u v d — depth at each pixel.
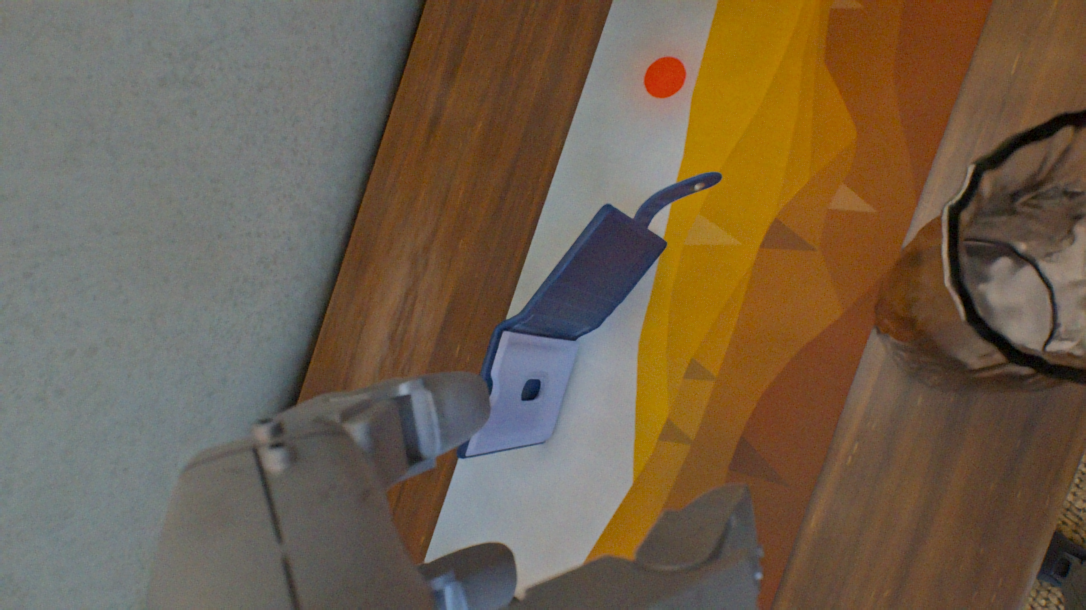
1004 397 0.345
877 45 0.382
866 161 0.379
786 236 0.393
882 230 0.372
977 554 0.344
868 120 0.381
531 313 0.350
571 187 0.452
